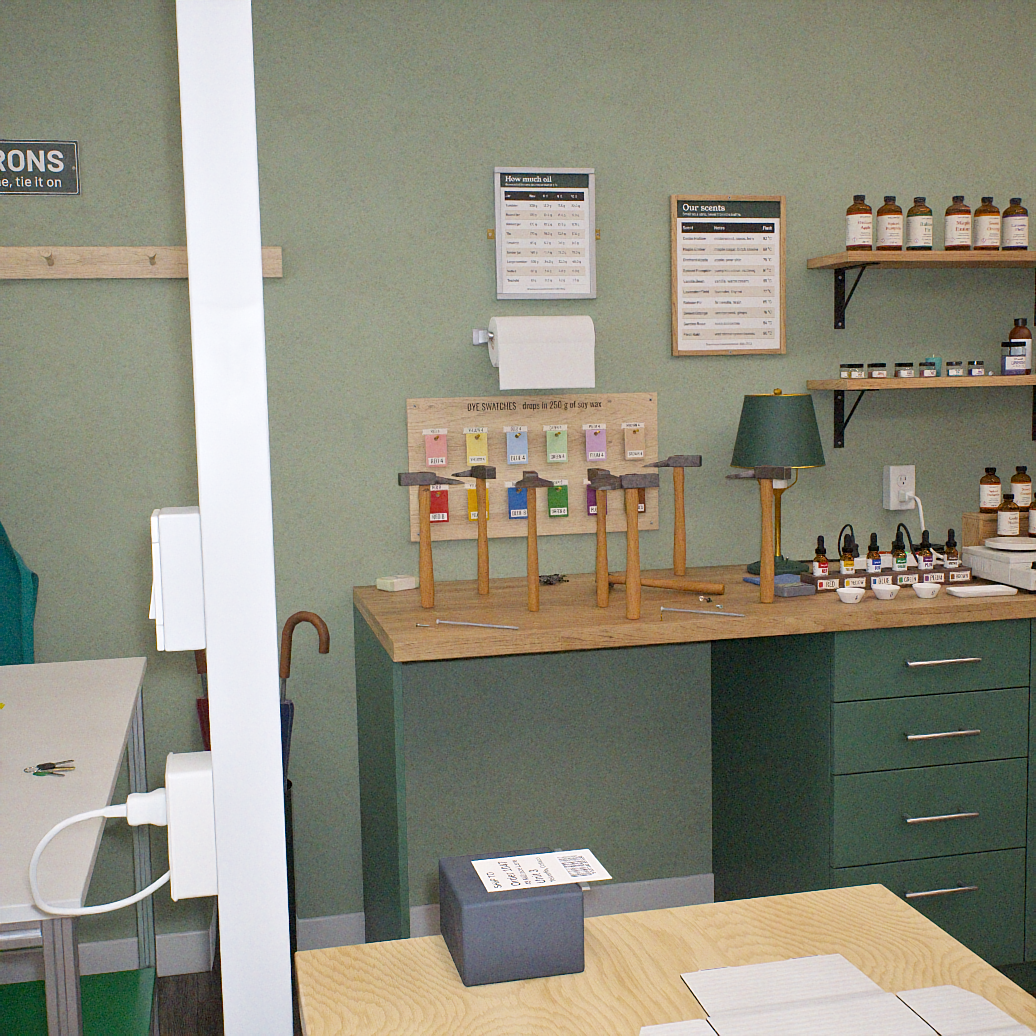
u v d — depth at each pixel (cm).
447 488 313.5
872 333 336.1
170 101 292.6
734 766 322.5
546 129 312.1
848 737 270.4
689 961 118.6
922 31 331.0
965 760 277.1
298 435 306.1
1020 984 293.2
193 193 108.5
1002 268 342.5
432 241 308.7
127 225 293.1
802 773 284.9
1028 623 277.2
